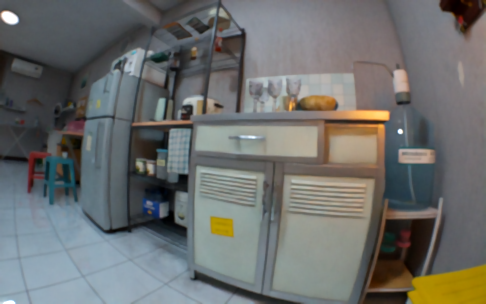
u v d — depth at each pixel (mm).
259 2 1349
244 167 685
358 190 513
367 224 486
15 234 514
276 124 652
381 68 927
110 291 513
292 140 624
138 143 1302
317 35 1121
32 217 787
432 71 560
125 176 1188
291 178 615
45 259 497
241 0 1431
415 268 531
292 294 547
